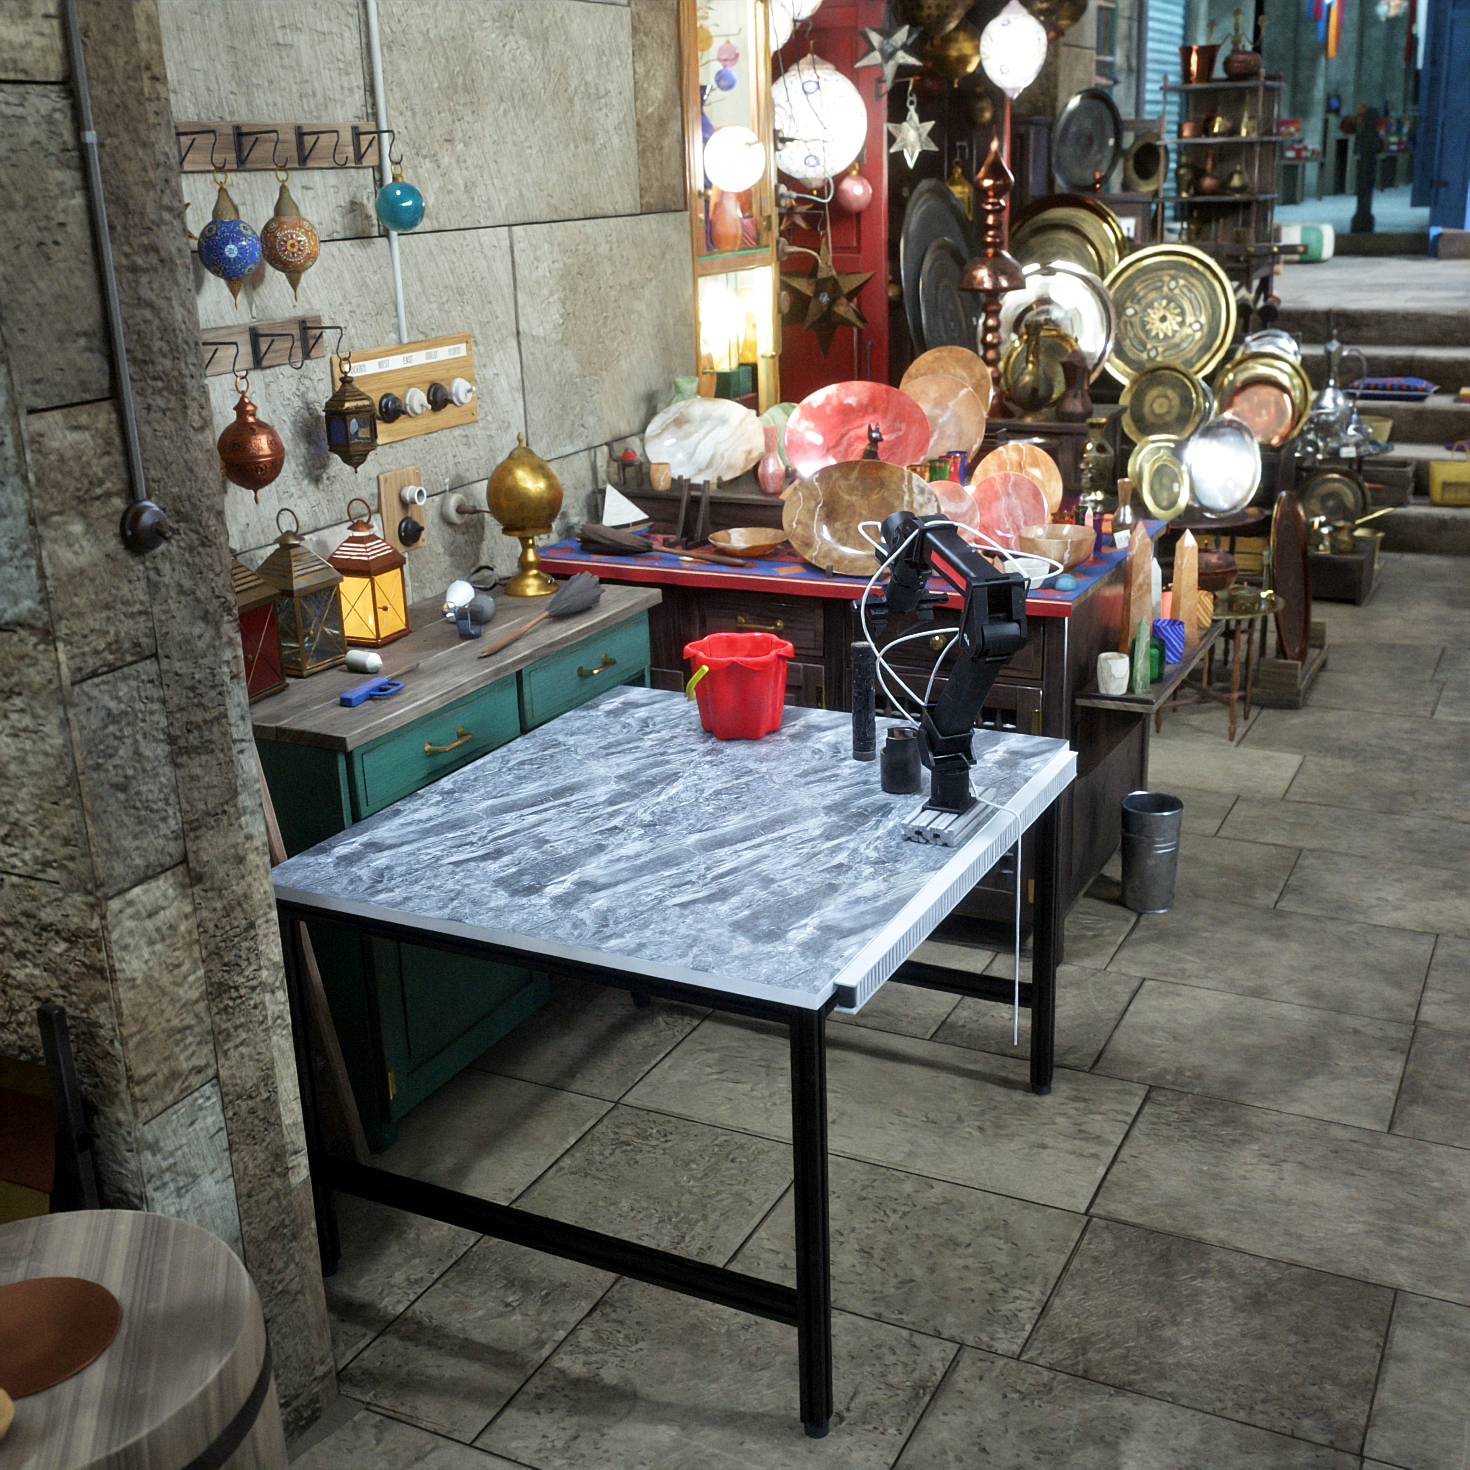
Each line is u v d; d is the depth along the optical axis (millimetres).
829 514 3865
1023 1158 3145
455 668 3299
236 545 3293
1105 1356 2624
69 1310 1820
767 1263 2871
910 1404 2537
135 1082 2130
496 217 3948
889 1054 3524
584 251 4264
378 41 3478
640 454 4622
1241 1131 3209
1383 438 7938
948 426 4282
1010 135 7421
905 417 4131
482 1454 2466
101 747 2019
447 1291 2826
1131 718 3740
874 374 5917
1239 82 6910
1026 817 2867
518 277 4026
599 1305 2781
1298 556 5886
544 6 4021
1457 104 11312
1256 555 6924
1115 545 4035
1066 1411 2512
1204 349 7011
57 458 1914
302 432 3428
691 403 4338
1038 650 3662
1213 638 4156
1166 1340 2655
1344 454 7116
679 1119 3312
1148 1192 3031
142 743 2075
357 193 3507
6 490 1900
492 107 3882
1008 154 6793
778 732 3251
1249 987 3754
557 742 3235
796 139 5190
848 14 5590
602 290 4359
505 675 3337
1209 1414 2504
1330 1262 2826
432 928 2507
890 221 7047
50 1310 1823
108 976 2074
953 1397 2548
